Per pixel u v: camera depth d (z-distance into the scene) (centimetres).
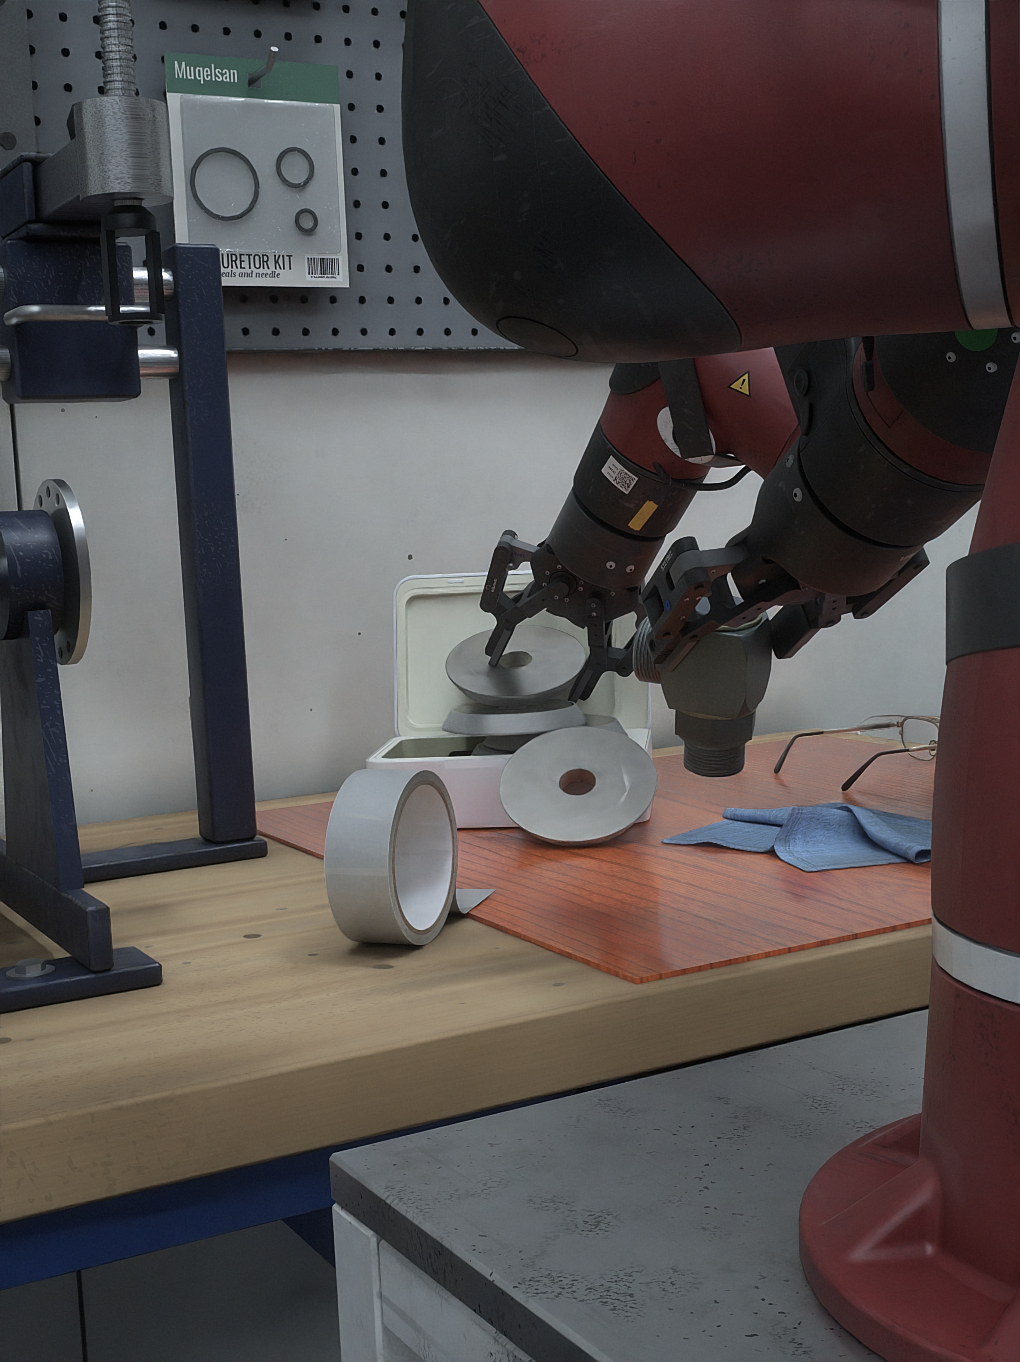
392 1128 76.6
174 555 138.4
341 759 146.5
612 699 136.1
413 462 147.9
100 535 135.5
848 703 172.1
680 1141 55.8
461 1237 49.3
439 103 52.7
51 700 90.5
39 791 91.7
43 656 90.5
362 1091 75.7
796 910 95.4
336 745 146.2
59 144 130.1
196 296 114.5
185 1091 72.0
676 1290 45.4
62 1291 138.0
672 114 48.8
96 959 85.9
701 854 111.2
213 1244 143.8
